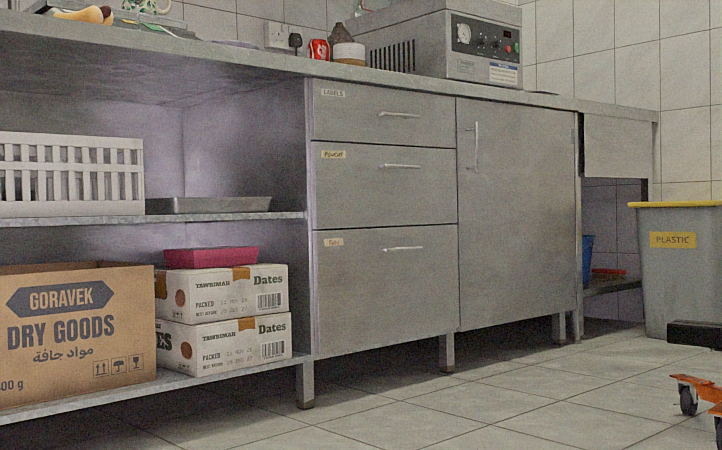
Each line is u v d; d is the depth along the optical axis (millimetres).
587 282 2890
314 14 2694
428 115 2114
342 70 1864
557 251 2563
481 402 1904
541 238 2497
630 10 3115
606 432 1638
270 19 2562
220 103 2136
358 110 1929
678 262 2656
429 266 2117
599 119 2730
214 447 1594
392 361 2430
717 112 2862
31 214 1443
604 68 3211
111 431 1734
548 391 2004
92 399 1473
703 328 1601
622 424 1695
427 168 2111
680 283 2656
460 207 2211
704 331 1598
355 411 1843
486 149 2295
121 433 1716
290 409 1877
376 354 2552
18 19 1342
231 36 2455
